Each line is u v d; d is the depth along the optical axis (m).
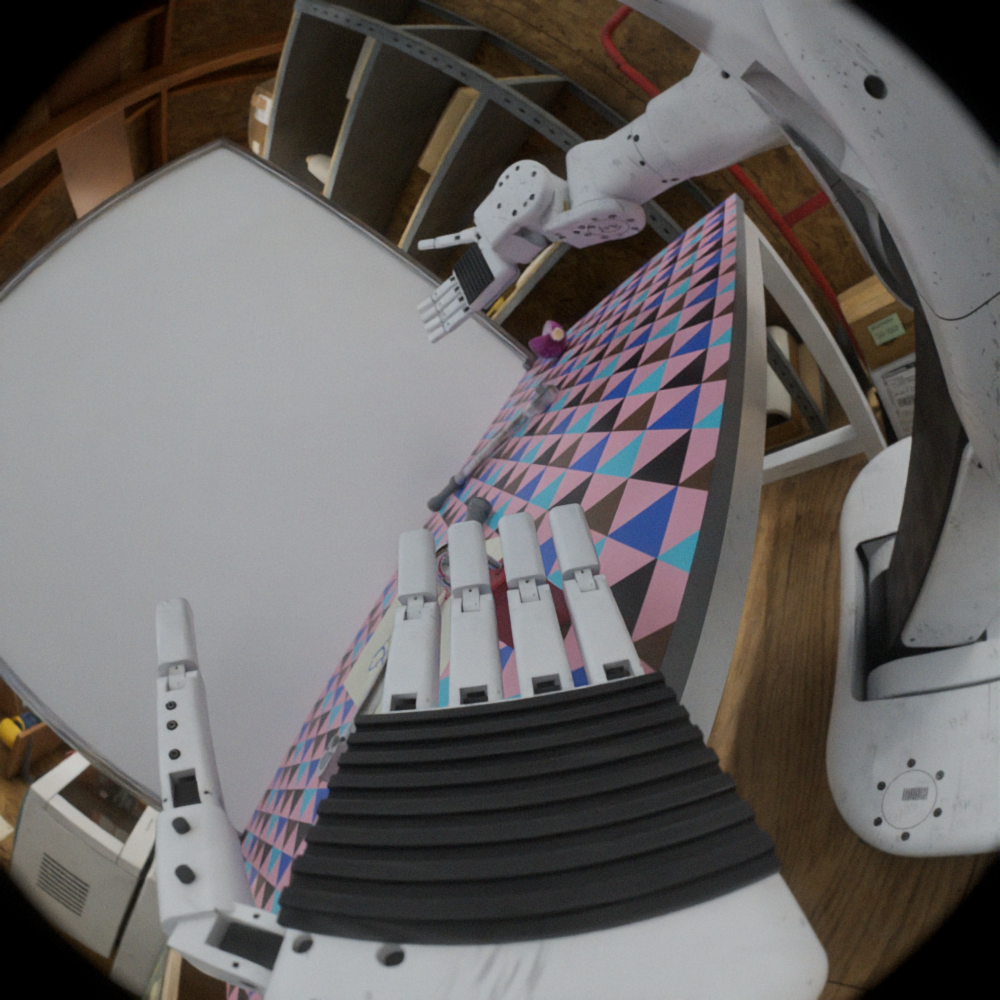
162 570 0.516
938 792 0.157
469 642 0.124
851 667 0.318
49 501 0.427
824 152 0.135
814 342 0.548
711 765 0.057
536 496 0.373
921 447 0.203
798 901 0.349
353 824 0.057
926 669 0.240
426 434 0.797
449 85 0.851
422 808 0.059
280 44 0.674
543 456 0.431
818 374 0.942
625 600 0.186
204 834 0.054
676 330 0.340
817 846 0.402
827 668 0.619
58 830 0.294
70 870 0.269
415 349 0.831
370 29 0.477
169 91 1.033
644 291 0.530
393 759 0.073
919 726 0.214
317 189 1.226
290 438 0.668
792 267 0.921
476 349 0.907
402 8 0.621
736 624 0.189
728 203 0.463
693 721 0.159
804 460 0.741
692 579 0.163
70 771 0.428
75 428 0.470
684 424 0.237
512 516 0.160
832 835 0.394
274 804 0.421
